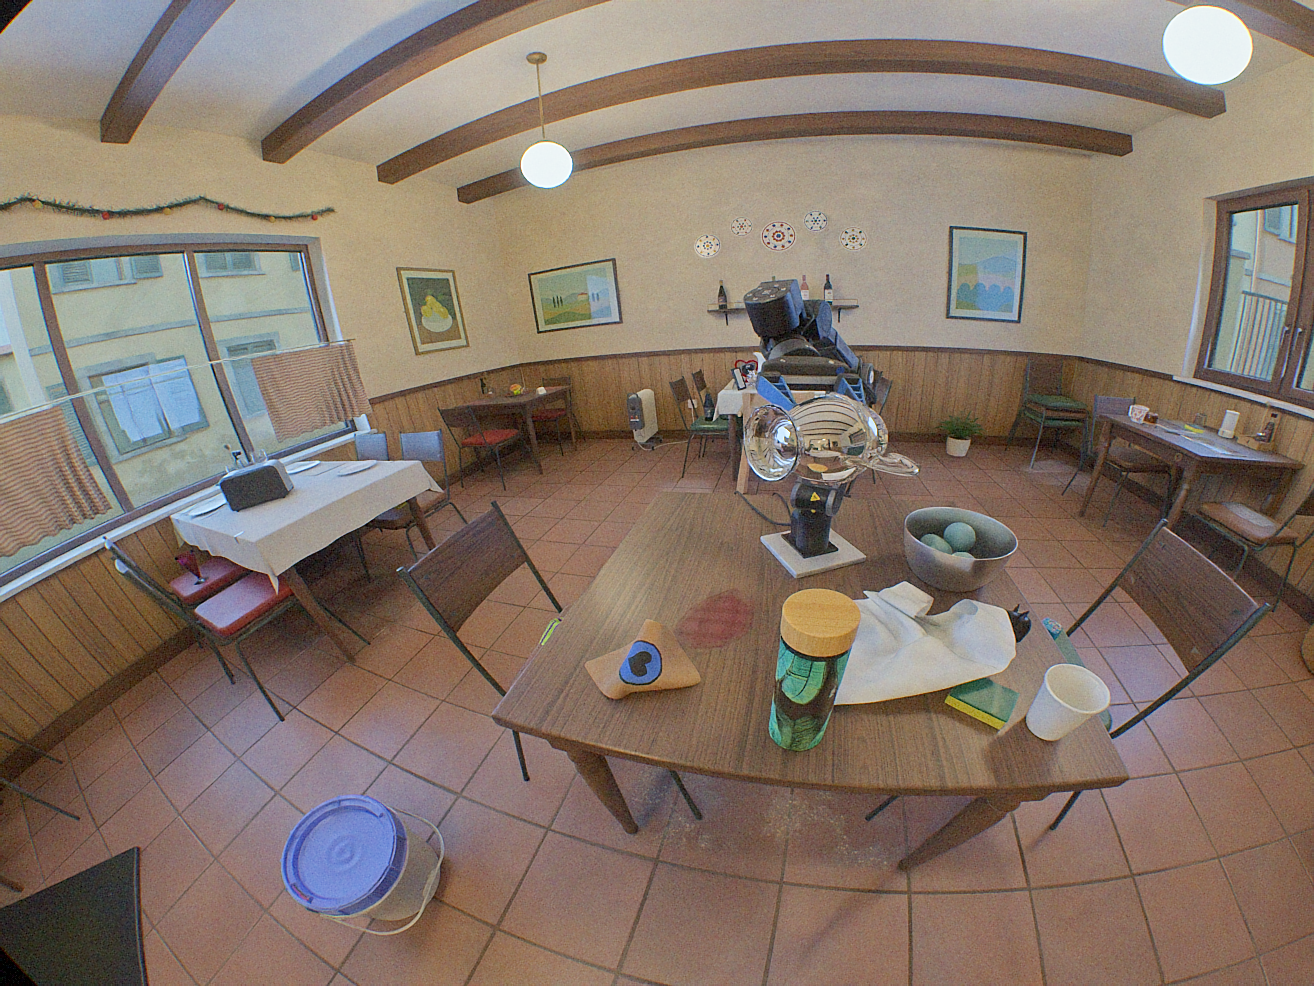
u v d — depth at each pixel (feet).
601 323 12.503
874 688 1.460
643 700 1.620
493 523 3.206
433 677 4.439
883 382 8.846
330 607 5.795
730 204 9.888
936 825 2.397
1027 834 2.085
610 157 8.443
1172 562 1.851
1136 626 3.808
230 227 4.548
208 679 3.953
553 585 6.294
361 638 4.851
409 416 9.617
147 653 3.841
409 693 4.164
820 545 2.496
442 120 5.845
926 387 10.996
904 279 9.726
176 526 4.399
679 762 1.326
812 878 2.195
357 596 6.114
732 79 5.163
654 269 11.340
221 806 2.315
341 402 7.582
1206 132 2.953
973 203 8.139
